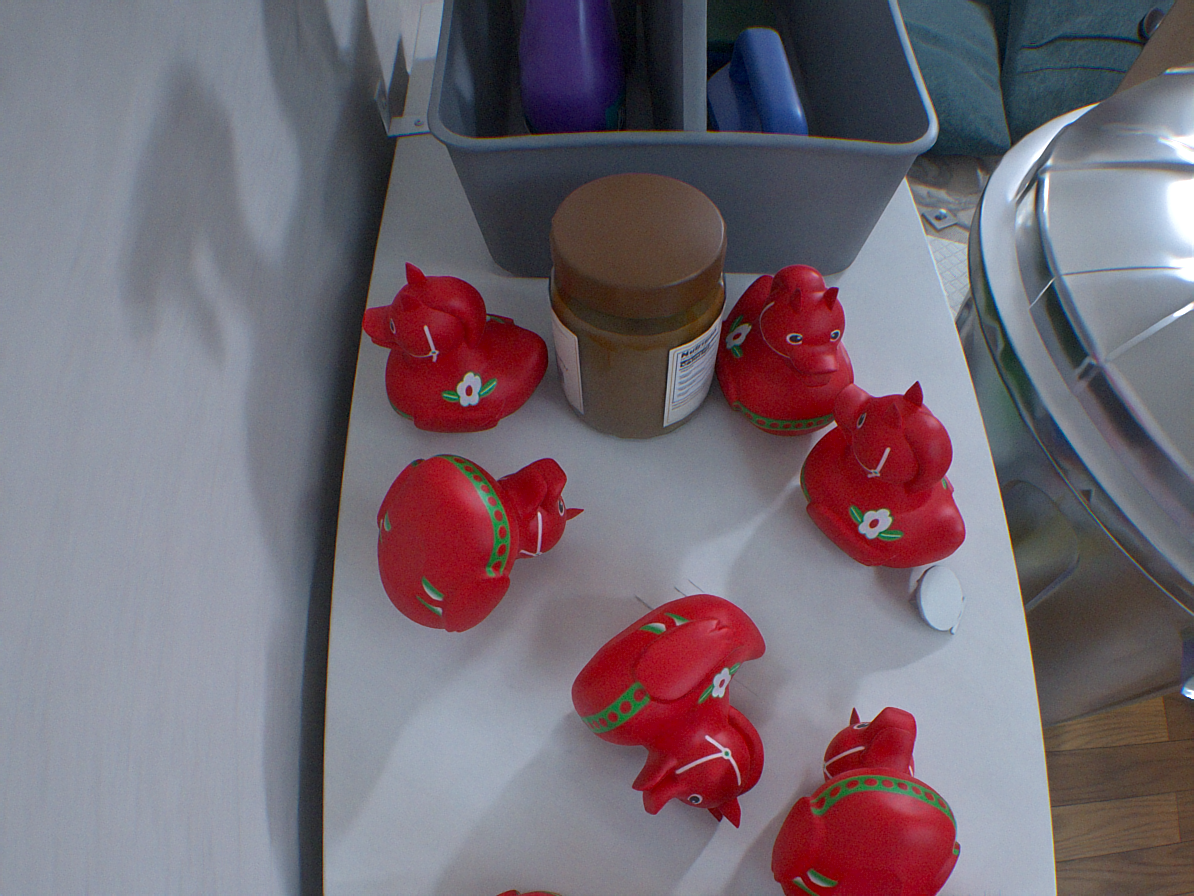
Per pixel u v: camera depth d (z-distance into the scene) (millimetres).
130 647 230
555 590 379
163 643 252
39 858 176
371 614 376
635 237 287
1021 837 352
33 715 178
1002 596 379
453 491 296
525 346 363
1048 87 1208
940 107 1205
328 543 428
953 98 1198
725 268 416
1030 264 457
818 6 426
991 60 1239
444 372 355
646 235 288
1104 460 438
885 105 354
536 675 369
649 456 395
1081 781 1057
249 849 314
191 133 241
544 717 365
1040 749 362
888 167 323
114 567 220
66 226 181
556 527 349
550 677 369
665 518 387
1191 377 390
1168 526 428
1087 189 431
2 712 166
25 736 175
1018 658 372
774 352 349
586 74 309
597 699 305
